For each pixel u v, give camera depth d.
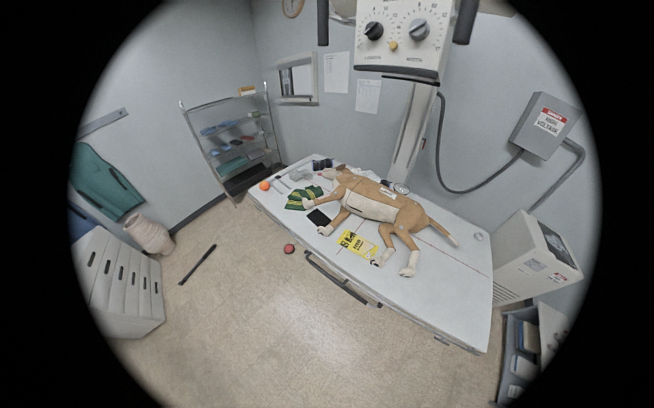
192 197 1.526
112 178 0.613
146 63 0.490
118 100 0.451
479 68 0.435
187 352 0.591
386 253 0.529
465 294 0.420
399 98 0.852
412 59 0.200
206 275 1.119
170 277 1.014
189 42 0.662
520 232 0.562
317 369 0.688
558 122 0.255
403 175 0.974
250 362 0.668
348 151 1.460
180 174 1.284
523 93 0.350
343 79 0.989
